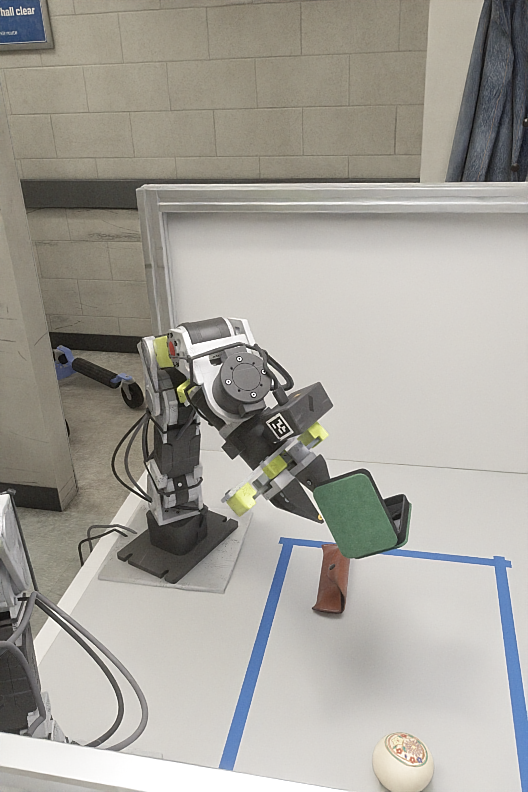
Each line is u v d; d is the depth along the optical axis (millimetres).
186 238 1325
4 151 2097
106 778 247
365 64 2985
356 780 835
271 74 3089
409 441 1416
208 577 1150
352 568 1168
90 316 3843
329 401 778
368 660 995
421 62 2932
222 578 1146
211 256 1331
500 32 1501
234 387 744
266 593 1124
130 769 249
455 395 1352
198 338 823
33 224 3679
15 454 2511
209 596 1124
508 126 1561
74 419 3215
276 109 3148
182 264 1350
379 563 1176
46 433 2436
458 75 1664
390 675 970
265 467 792
